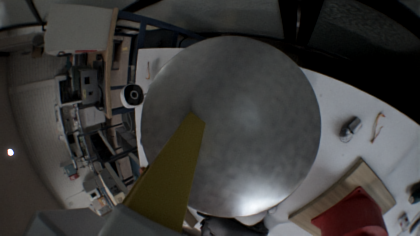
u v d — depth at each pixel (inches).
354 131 5.00
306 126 3.09
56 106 63.47
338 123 6.02
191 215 16.03
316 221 6.73
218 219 10.28
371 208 3.35
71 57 48.22
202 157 3.12
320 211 6.70
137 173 49.86
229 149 3.10
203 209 3.02
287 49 28.75
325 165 6.79
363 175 4.75
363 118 4.94
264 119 3.13
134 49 33.23
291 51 28.34
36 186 39.84
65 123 78.99
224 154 3.10
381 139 4.15
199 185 3.07
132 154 49.23
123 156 47.00
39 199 35.60
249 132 3.11
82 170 100.54
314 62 25.83
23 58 29.00
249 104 3.20
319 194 7.15
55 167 70.68
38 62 43.04
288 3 11.47
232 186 3.01
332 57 22.83
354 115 5.31
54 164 69.82
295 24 16.54
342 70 22.08
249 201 2.96
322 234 5.22
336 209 5.52
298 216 7.78
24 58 29.87
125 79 74.35
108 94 16.60
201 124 2.92
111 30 13.24
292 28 18.57
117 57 77.77
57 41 7.76
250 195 2.97
